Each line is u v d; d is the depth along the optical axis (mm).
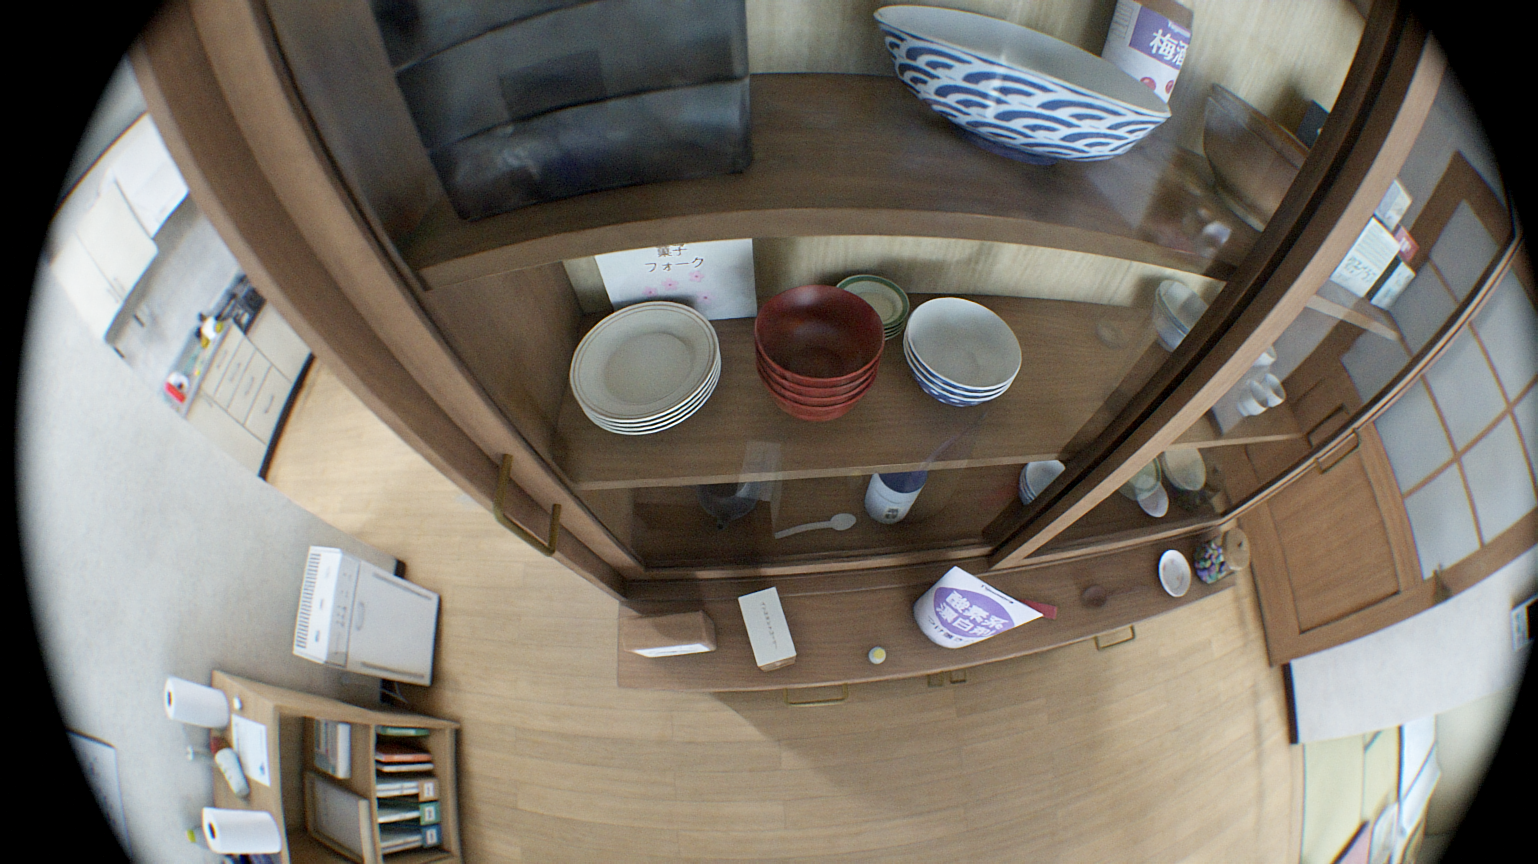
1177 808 1096
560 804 1232
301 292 152
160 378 1029
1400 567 641
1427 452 541
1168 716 1306
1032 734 1349
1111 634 1503
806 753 1362
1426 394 533
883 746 1367
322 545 1147
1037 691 1425
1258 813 959
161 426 456
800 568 713
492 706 1387
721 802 1276
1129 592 696
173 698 308
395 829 895
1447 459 433
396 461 1885
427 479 1839
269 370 1810
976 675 1471
